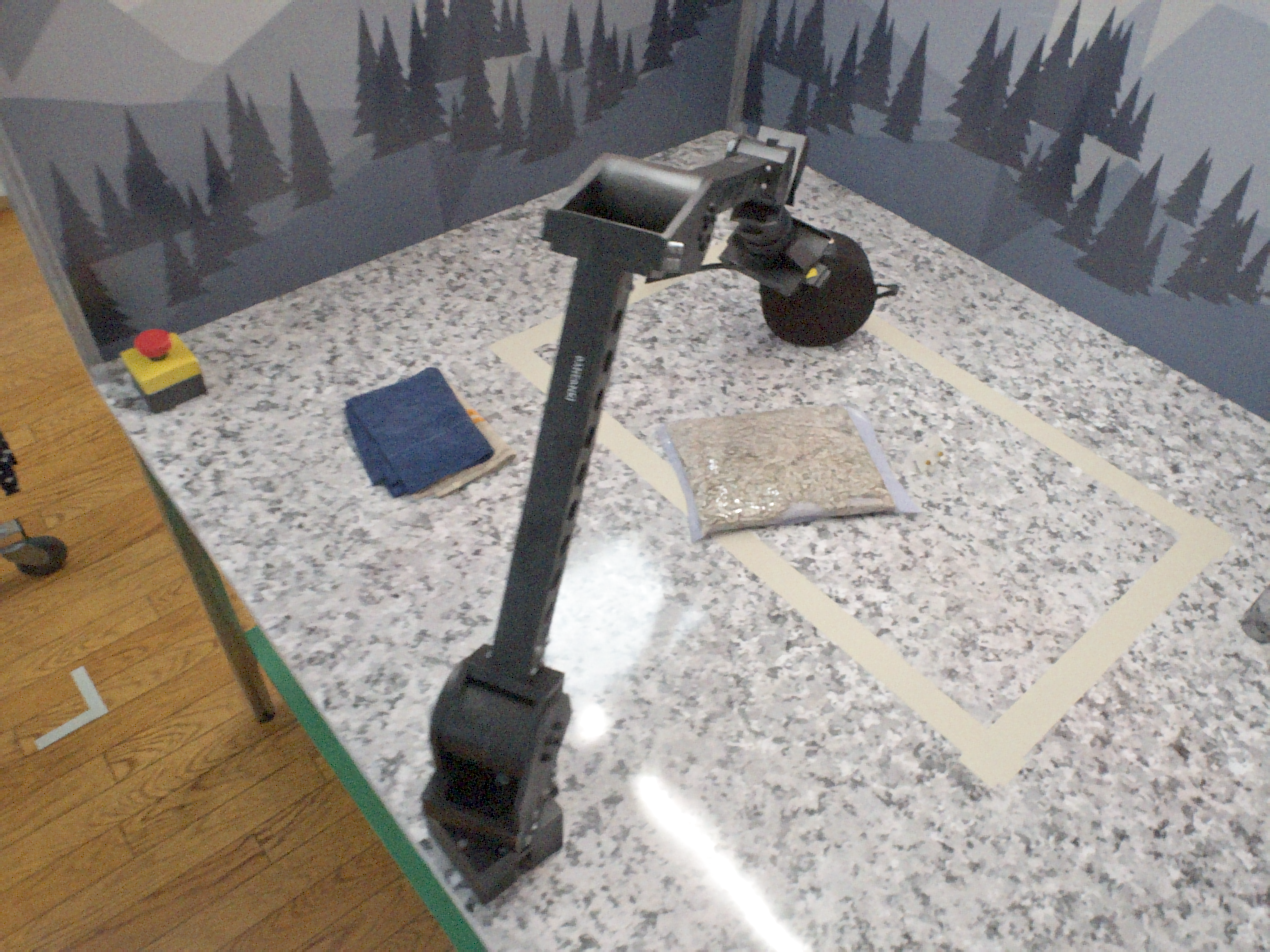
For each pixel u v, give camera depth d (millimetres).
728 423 1138
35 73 965
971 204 1441
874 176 1556
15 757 1714
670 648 951
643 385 1227
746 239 1135
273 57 1120
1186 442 1206
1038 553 1063
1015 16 1259
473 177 1424
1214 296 1224
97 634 1905
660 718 896
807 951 757
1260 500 1140
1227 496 1142
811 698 919
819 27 1506
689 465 1099
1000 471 1151
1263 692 948
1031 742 897
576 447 637
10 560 1909
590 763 861
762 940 761
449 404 1123
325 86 1185
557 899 776
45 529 2084
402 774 844
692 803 839
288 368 1215
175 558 2048
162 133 1086
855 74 1494
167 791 1687
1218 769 886
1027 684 942
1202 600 1028
